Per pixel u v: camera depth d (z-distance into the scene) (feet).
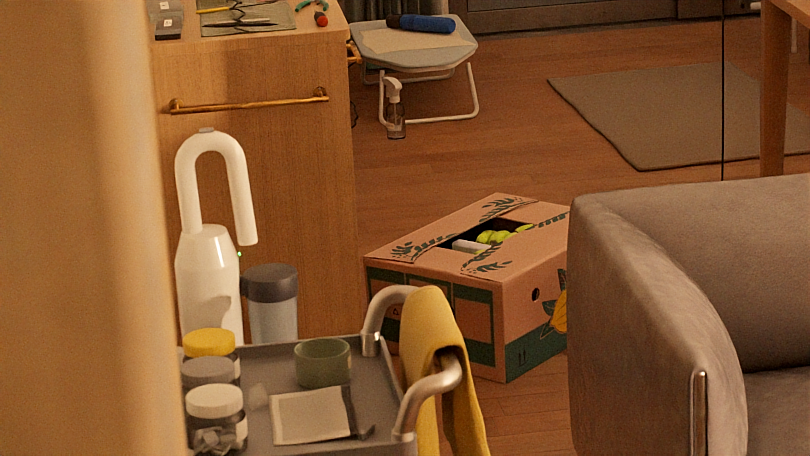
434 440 7.590
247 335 13.175
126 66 1.129
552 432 13.013
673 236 9.924
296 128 12.767
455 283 13.770
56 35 0.696
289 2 13.404
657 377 8.487
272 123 12.735
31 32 0.695
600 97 20.312
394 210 17.367
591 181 17.846
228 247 8.566
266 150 12.787
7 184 0.711
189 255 8.519
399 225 16.990
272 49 12.580
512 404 13.454
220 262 8.525
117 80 0.865
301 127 12.770
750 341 9.881
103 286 0.728
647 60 21.660
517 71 21.502
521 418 13.239
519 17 23.029
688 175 17.868
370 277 14.249
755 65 21.246
